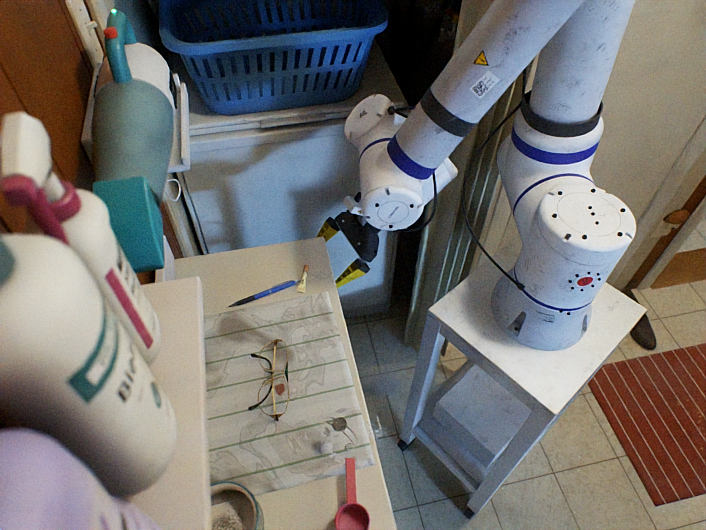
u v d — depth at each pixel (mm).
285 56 1335
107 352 324
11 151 318
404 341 1885
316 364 858
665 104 1337
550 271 875
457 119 706
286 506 718
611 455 1668
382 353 1895
